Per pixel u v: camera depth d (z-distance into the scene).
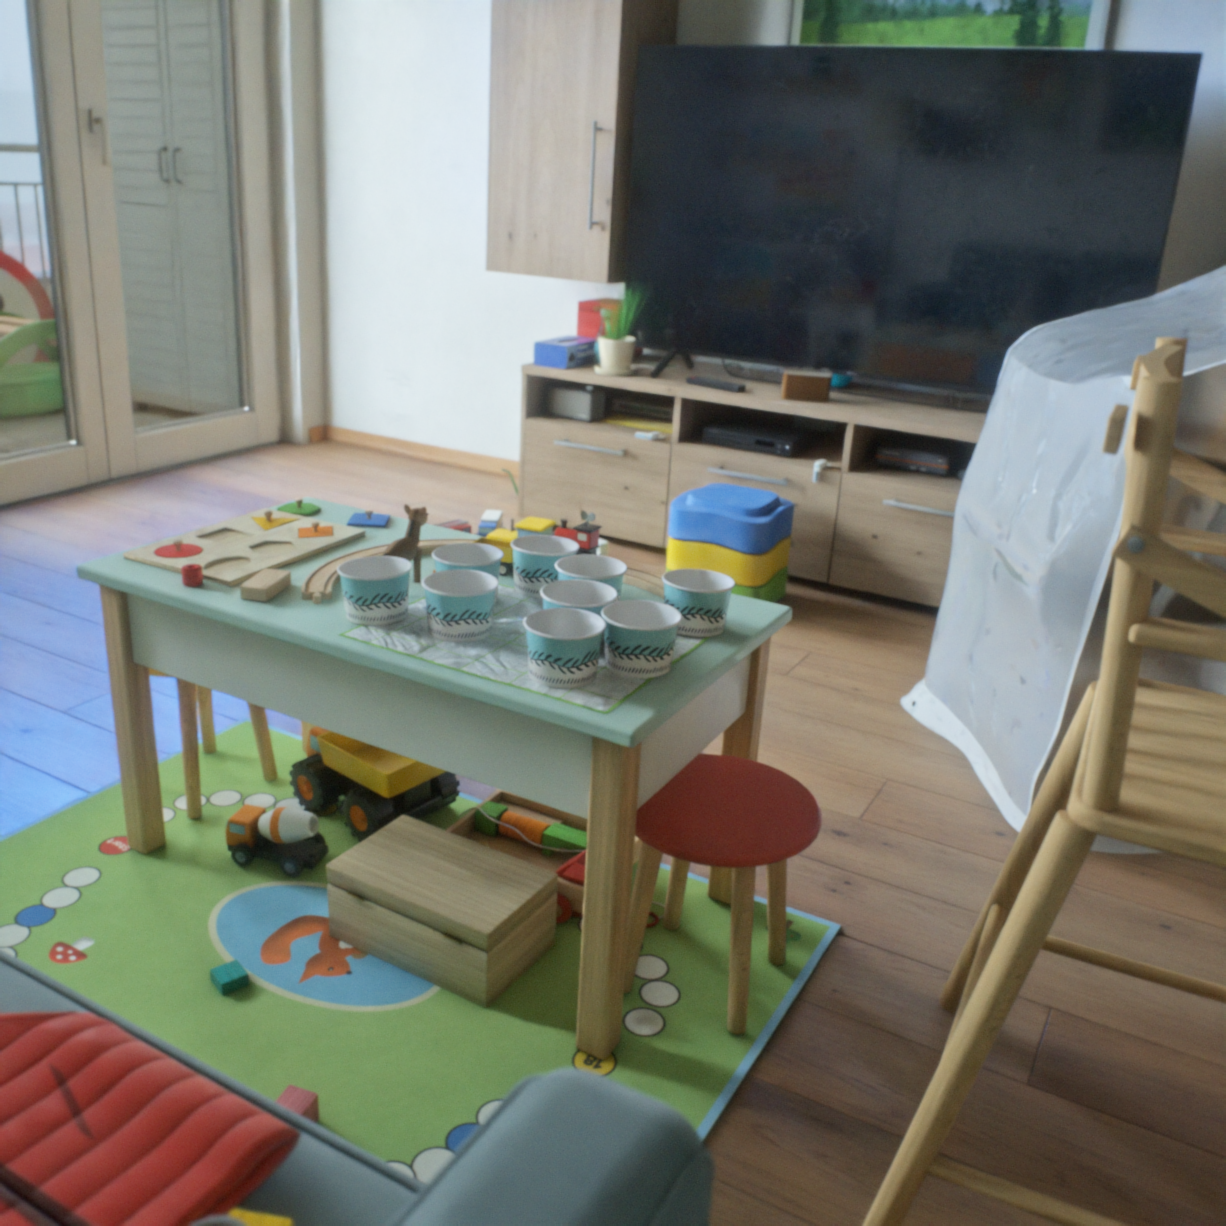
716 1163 1.323
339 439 4.553
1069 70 2.710
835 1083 1.452
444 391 4.259
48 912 1.676
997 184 2.861
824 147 3.041
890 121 2.941
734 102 3.122
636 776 1.343
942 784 2.203
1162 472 0.898
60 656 2.534
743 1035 1.518
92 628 2.689
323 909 1.724
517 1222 0.531
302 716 1.567
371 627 1.498
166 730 2.238
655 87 3.217
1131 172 2.709
